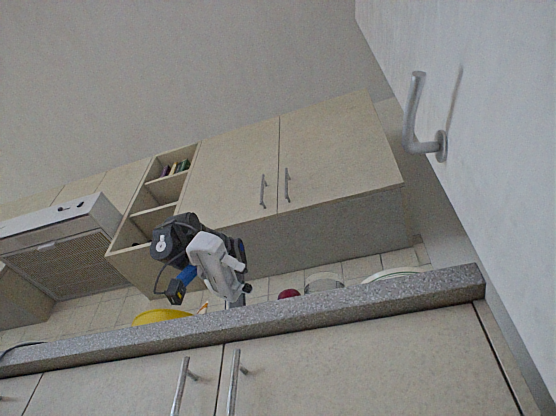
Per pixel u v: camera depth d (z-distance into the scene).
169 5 1.816
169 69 2.041
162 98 2.162
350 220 1.235
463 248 1.255
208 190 1.472
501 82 0.373
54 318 1.732
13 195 2.715
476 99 0.430
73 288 1.731
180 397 0.533
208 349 0.626
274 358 0.571
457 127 0.491
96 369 0.678
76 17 1.859
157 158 1.906
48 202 1.947
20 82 2.103
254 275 1.457
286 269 1.427
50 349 0.702
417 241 1.343
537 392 0.894
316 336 0.574
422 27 0.597
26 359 0.705
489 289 1.120
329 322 0.578
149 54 1.984
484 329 0.500
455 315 0.522
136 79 2.083
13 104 2.200
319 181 1.264
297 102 2.172
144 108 2.209
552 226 0.312
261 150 1.558
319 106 1.666
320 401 0.501
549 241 0.317
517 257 0.370
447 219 1.368
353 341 0.547
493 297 1.098
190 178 1.596
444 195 1.459
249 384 0.554
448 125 0.522
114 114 2.239
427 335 0.516
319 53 1.972
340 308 0.551
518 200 0.360
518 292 0.373
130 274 1.464
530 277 0.350
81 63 2.022
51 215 1.464
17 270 1.635
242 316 0.602
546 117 0.308
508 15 0.351
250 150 1.591
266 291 1.408
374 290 0.552
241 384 0.559
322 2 1.800
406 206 1.188
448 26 0.493
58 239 1.489
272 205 1.258
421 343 0.511
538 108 0.318
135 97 2.160
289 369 0.550
